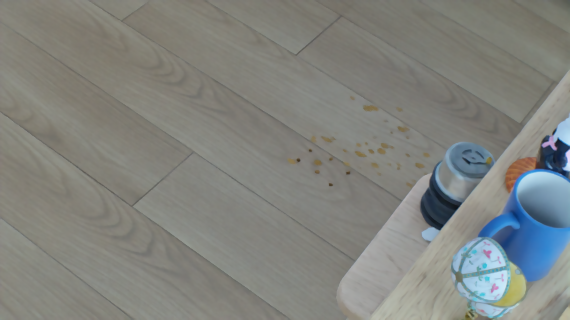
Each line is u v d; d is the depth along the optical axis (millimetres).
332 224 2055
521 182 1041
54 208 2011
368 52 2382
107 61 2277
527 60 2428
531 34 2491
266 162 2139
